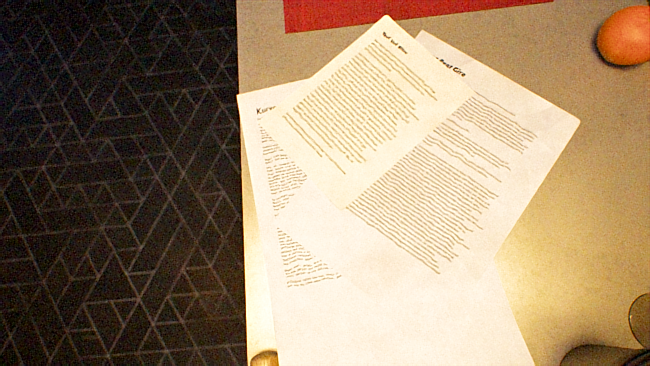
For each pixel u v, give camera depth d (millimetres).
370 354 346
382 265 378
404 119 414
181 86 1517
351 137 414
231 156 1428
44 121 1519
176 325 1287
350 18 452
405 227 386
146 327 1292
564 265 368
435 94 419
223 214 1374
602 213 378
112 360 1272
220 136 1451
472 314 358
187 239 1359
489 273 370
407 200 393
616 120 401
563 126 402
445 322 355
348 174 404
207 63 1536
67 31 1621
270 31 457
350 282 377
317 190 402
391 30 444
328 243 387
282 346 353
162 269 1338
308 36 451
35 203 1433
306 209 398
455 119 411
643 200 378
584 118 404
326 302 372
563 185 387
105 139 1481
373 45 442
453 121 411
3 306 1343
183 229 1369
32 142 1499
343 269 380
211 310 1292
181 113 1487
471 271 371
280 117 426
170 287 1321
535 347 352
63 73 1570
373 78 429
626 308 355
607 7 435
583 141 397
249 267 388
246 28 460
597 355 305
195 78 1522
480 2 445
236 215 1369
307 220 395
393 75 428
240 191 1391
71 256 1372
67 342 1297
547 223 379
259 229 396
